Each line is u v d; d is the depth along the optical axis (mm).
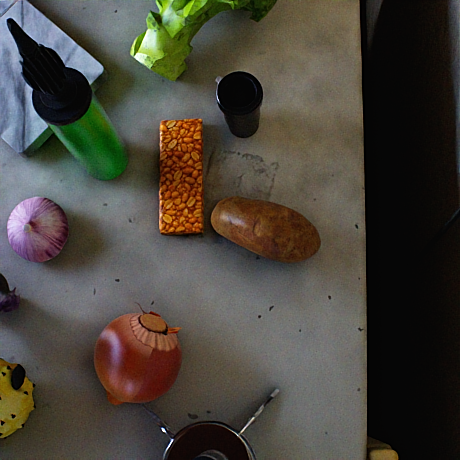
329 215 713
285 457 652
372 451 655
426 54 996
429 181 974
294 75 756
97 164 685
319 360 675
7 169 749
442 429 851
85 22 791
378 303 1256
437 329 903
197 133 730
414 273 1078
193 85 761
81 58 749
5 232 730
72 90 579
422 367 994
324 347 678
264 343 682
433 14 945
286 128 741
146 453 661
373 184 1608
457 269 804
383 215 1436
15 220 689
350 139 733
